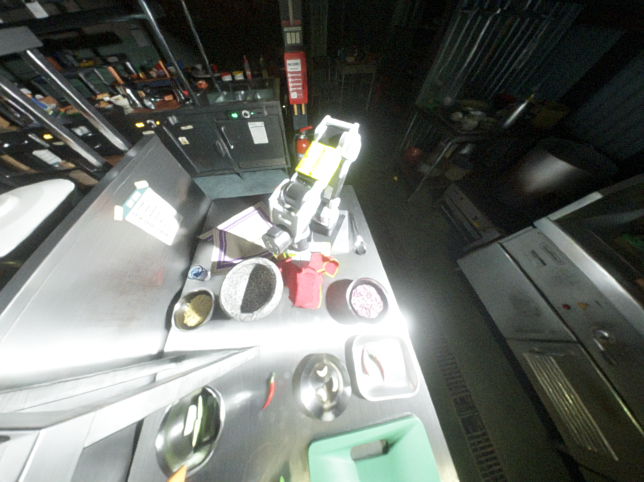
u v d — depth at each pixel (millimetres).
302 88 1181
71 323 264
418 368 388
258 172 2181
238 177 2130
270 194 755
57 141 1368
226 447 320
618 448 522
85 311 284
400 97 2873
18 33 252
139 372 312
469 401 907
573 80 1202
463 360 1003
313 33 2910
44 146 1383
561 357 695
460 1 997
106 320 314
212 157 1769
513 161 1644
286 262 523
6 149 1345
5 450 70
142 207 421
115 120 1275
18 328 208
